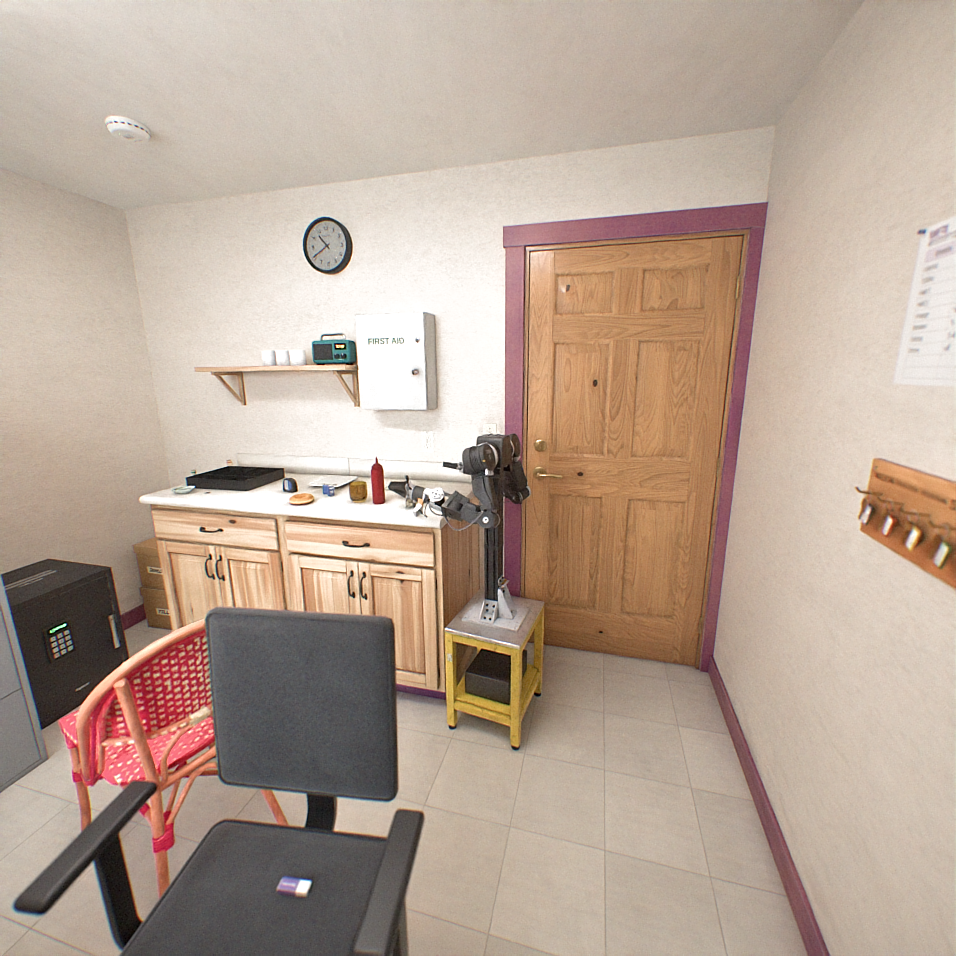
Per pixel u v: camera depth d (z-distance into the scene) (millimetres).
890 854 896
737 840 1451
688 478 2100
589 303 2052
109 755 1266
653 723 1935
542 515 2322
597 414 2148
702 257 1897
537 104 1586
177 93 1507
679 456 2101
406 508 1922
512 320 2131
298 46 1295
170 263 2567
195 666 1212
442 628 1913
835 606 1143
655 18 1203
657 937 1204
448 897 1300
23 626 1846
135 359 2668
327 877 929
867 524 1000
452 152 1927
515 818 1528
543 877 1349
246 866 950
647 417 2092
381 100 1555
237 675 990
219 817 1541
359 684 956
